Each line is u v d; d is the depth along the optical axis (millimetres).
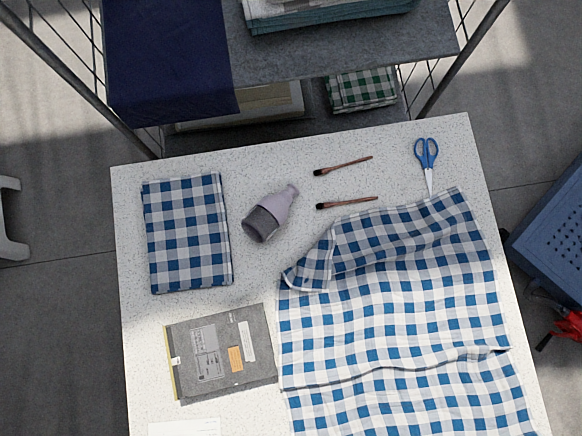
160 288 873
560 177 1773
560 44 1995
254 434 828
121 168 944
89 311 1757
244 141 1251
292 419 832
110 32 879
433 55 863
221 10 888
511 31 2012
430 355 842
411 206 918
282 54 866
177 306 880
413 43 869
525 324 1733
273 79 855
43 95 1962
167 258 885
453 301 877
